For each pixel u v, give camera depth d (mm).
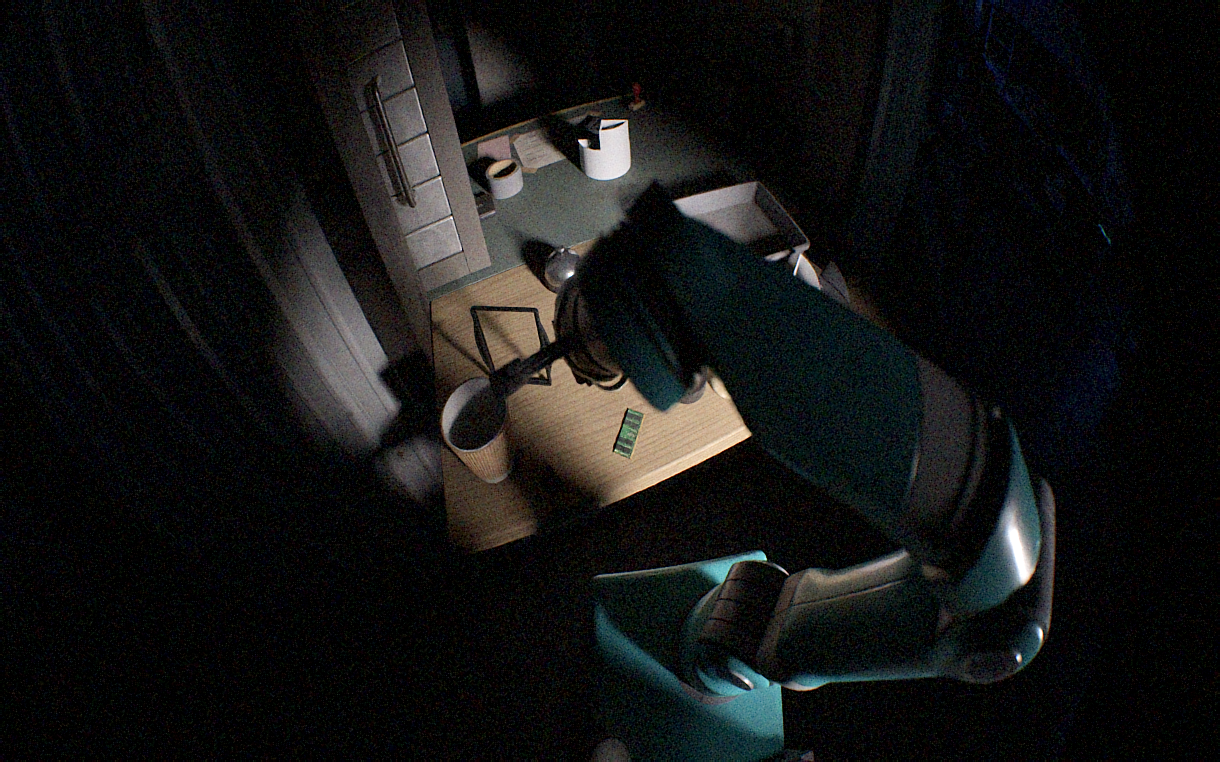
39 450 1054
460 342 780
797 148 981
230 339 583
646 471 580
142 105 272
